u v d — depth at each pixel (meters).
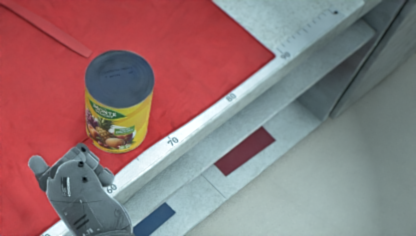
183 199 1.519
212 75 0.761
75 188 0.538
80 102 0.746
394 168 1.695
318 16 0.795
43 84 0.756
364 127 1.744
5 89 0.753
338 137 1.732
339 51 1.251
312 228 1.629
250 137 1.581
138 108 0.637
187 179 1.143
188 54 0.773
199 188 1.530
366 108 1.768
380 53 1.331
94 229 0.535
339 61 1.244
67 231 0.685
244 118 1.192
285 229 1.628
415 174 1.688
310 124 1.598
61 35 0.777
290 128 1.594
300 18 0.795
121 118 0.645
